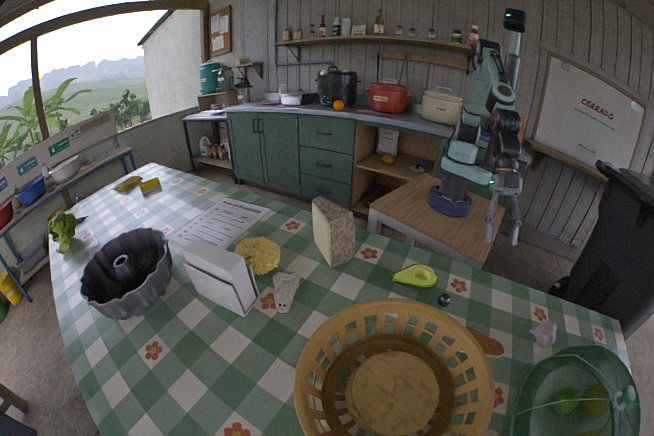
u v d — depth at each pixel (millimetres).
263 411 297
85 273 361
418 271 519
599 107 917
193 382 316
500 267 1612
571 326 382
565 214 1524
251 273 435
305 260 579
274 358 375
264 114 1878
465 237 681
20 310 794
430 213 785
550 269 1570
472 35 1120
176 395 290
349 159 1746
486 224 359
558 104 1147
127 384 276
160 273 422
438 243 689
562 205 1505
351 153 1710
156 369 318
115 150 1687
